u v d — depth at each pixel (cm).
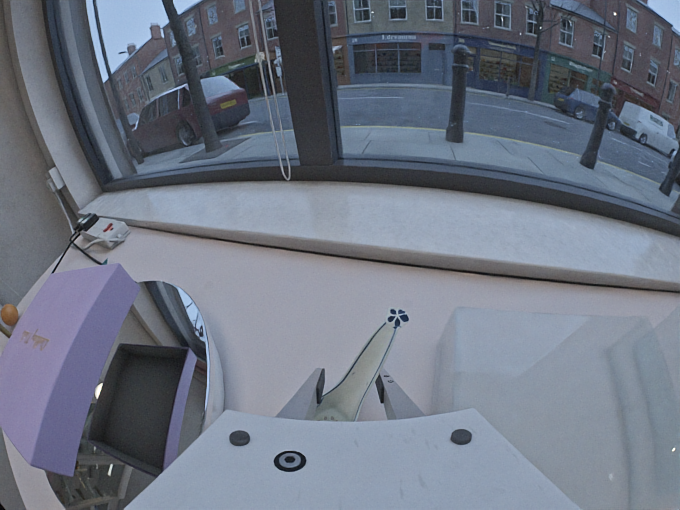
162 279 26.4
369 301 22.2
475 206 29.3
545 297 19.6
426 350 17.8
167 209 38.1
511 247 22.8
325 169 36.8
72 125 43.2
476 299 20.9
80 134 45.7
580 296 18.6
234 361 18.0
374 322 20.4
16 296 32.9
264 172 40.2
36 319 7.2
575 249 21.2
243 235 29.7
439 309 20.7
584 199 25.9
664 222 19.6
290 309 22.1
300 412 8.8
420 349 17.9
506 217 27.0
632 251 19.0
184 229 33.4
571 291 19.3
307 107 30.4
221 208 34.9
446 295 21.8
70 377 5.7
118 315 10.5
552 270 20.1
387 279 24.1
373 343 14.0
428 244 24.4
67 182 47.5
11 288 29.6
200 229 31.9
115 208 45.4
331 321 20.9
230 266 27.5
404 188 34.1
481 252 22.7
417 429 5.5
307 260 27.2
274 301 23.0
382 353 13.5
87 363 7.1
